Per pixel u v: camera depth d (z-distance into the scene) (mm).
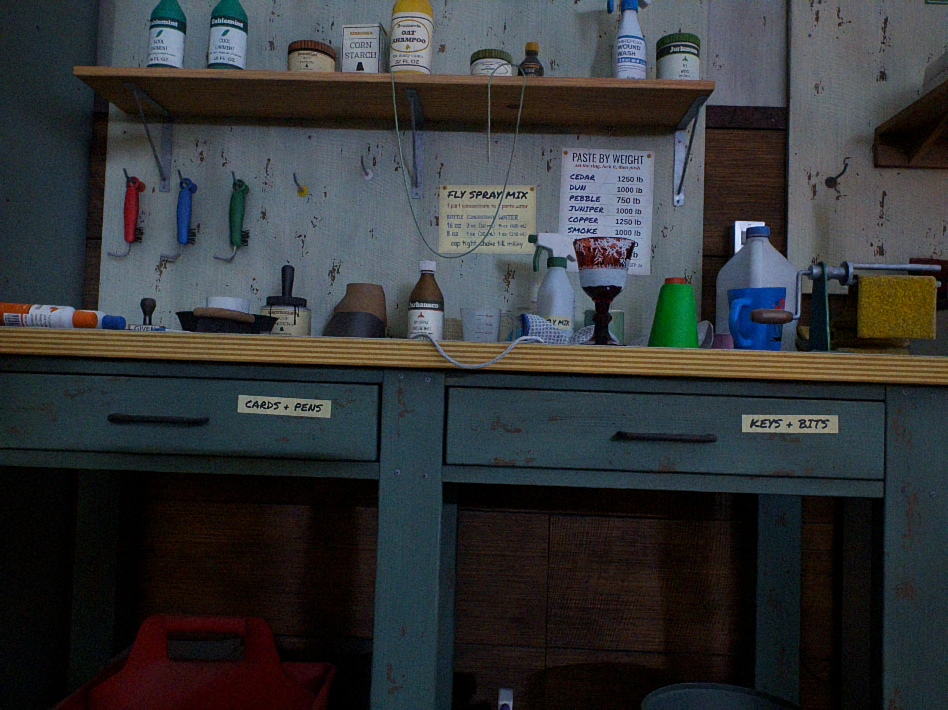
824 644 1587
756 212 1630
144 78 1448
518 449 1030
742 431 1023
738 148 1637
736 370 1006
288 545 1625
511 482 1038
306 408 1039
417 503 1038
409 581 1034
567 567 1607
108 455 1054
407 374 1046
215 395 1043
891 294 1071
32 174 1457
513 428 1031
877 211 1603
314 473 1045
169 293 1633
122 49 1658
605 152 1622
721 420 1025
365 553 1620
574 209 1619
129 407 1046
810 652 1588
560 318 1403
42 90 1480
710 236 1630
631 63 1493
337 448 1036
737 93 1641
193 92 1511
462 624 1608
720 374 1006
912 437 1026
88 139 1650
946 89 1352
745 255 1434
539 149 1627
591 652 1599
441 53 1641
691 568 1601
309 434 1038
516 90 1446
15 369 1062
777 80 1640
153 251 1638
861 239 1602
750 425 1023
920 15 1619
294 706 1230
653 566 1603
